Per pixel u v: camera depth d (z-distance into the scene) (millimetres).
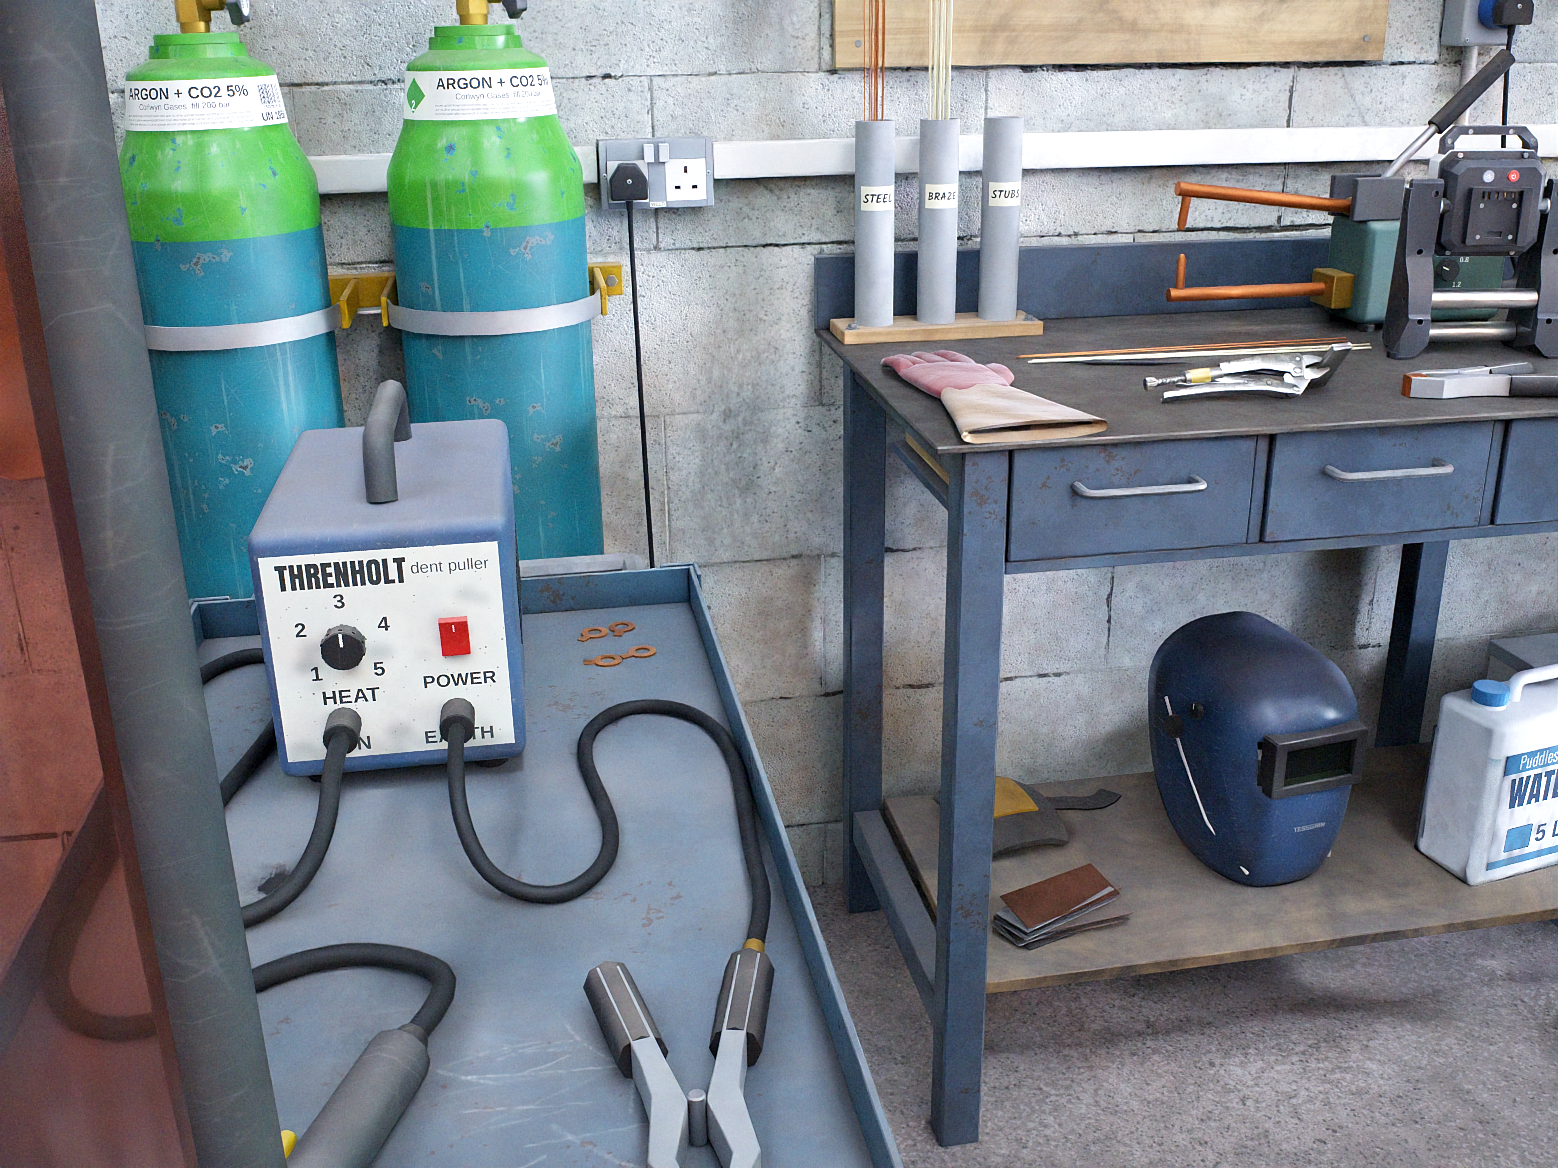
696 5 1876
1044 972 1806
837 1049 710
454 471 1013
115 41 1776
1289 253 2086
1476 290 1779
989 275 1946
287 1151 627
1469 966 2122
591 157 1889
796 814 2311
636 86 1899
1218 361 1799
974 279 2022
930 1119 1843
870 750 2188
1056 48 1949
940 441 1478
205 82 1586
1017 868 2029
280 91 1681
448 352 1711
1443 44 2046
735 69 1912
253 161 1618
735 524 2127
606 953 794
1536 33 2075
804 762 2282
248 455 1699
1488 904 1920
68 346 288
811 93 1938
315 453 1063
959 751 1610
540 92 1677
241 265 1631
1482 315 1967
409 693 946
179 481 1719
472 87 1630
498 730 965
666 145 1879
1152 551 1573
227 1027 349
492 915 829
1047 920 1838
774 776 2282
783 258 2007
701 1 1876
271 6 1793
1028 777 2360
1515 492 1618
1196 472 1543
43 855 1895
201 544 1738
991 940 1872
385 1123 643
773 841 875
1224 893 1960
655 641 1193
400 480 996
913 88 1958
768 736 2256
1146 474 1534
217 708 1087
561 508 1802
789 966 781
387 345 1958
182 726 322
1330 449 1560
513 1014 746
